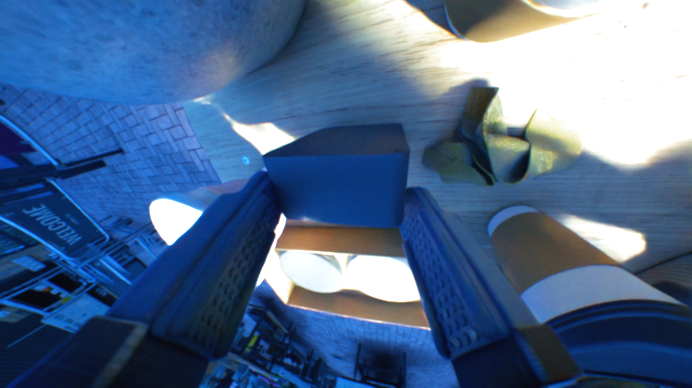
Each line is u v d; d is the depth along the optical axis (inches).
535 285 3.29
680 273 4.44
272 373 115.97
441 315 2.10
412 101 4.46
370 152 2.34
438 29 3.52
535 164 3.58
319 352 163.84
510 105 3.92
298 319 117.97
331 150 2.64
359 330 101.83
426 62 3.92
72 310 117.04
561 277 2.92
